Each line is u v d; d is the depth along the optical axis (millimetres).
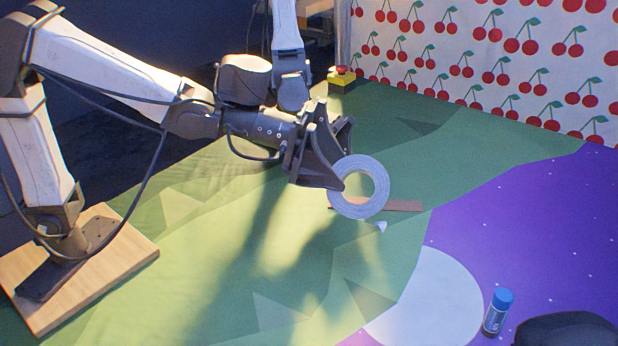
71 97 2856
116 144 2602
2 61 471
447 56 1141
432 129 1082
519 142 1015
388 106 1198
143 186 539
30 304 653
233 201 871
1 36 455
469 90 1149
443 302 646
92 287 677
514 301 642
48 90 2720
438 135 1056
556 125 1041
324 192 884
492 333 585
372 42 1280
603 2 850
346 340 600
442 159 968
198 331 621
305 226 800
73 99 2872
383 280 686
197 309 653
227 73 543
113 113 524
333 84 1272
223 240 777
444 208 827
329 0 1576
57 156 610
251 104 565
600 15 865
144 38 3139
